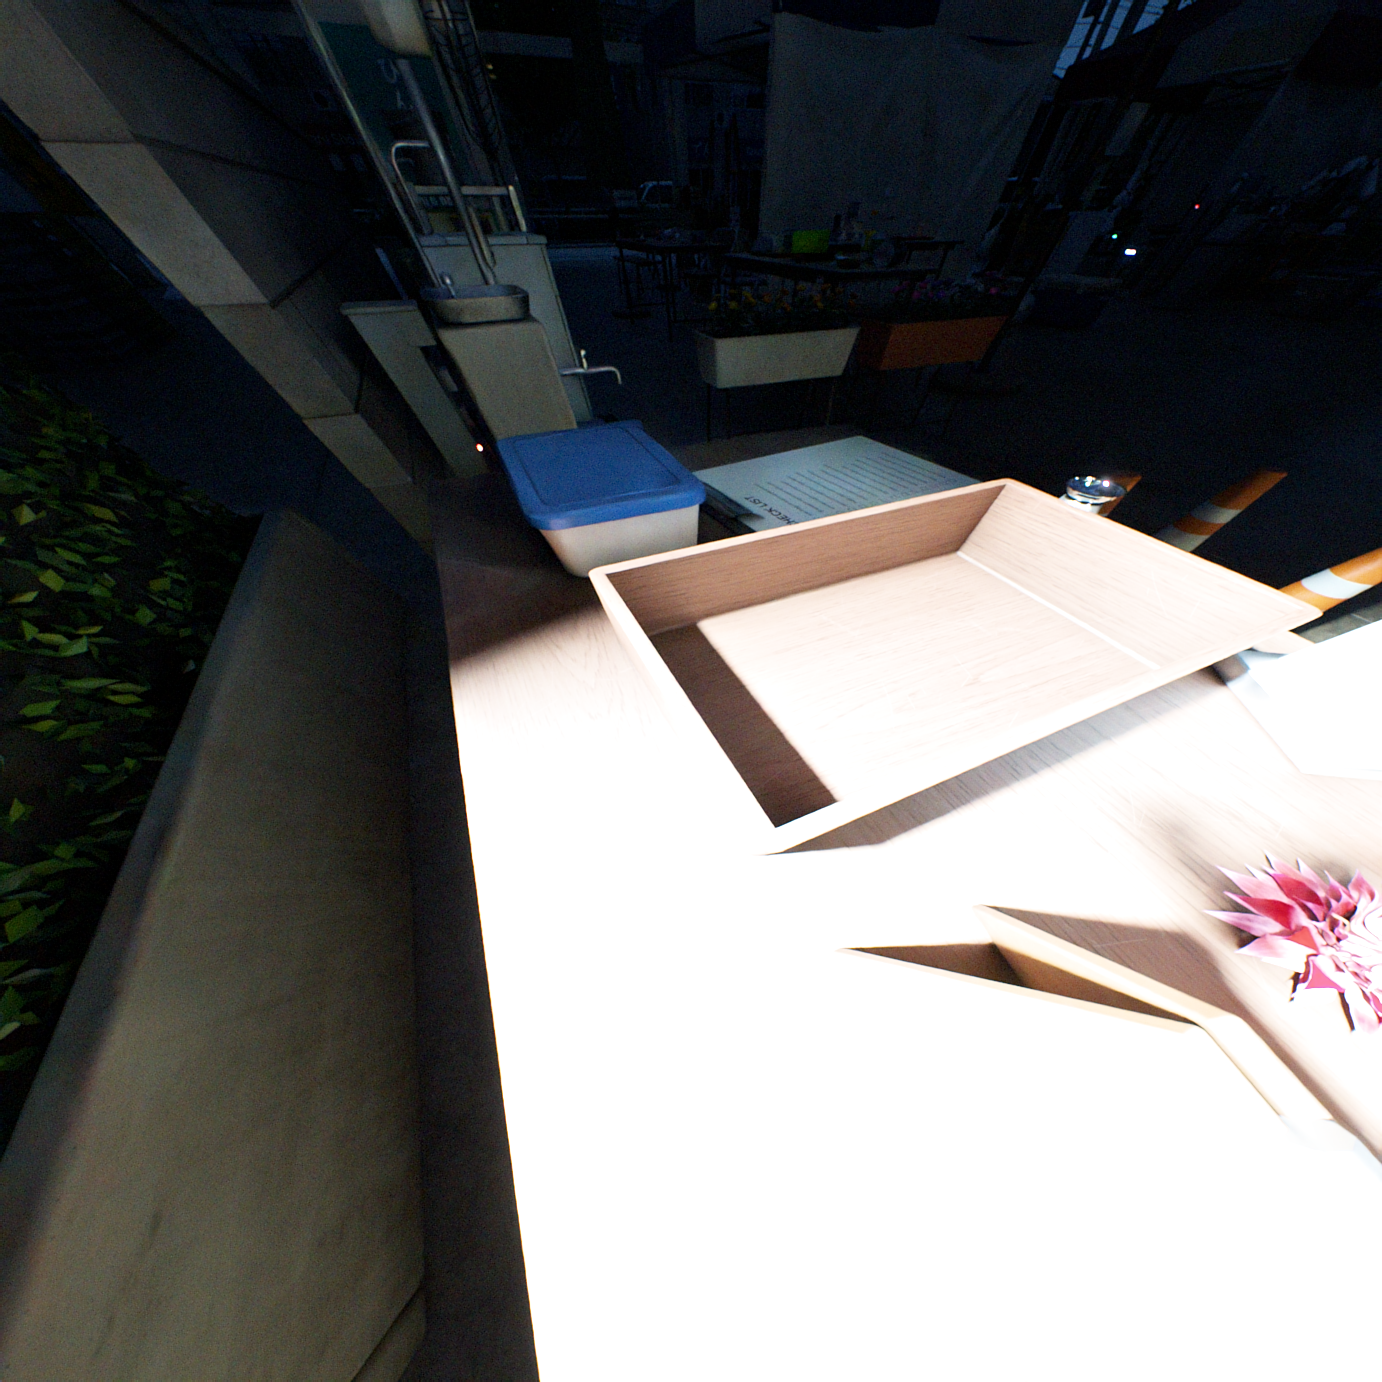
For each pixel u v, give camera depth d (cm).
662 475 31.4
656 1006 16.2
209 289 69.4
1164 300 488.9
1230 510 107.0
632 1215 12.9
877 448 52.2
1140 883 19.2
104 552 61.9
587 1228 12.7
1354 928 16.1
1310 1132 6.0
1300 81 419.0
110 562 61.5
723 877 19.3
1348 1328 5.5
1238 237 429.9
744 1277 12.1
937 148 390.6
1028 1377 10.8
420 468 121.3
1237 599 22.2
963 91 365.2
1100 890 19.0
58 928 39.1
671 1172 13.5
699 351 159.0
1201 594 23.4
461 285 133.5
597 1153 13.7
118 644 56.7
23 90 51.6
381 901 68.0
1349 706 22.0
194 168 69.8
